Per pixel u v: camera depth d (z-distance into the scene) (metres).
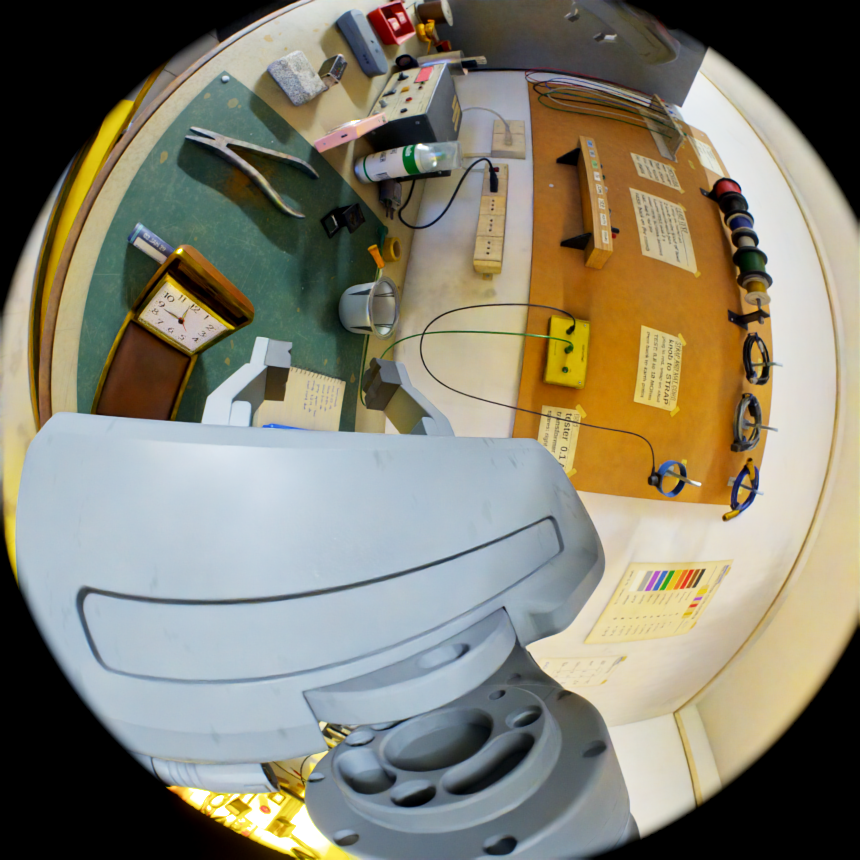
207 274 0.086
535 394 0.446
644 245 0.350
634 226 0.349
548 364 0.412
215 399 0.052
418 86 0.164
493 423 0.487
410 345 0.509
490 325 0.468
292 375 0.252
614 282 0.383
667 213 0.314
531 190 0.407
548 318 0.425
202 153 0.059
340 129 0.145
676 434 0.382
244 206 0.130
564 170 0.363
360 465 0.061
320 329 0.291
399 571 0.050
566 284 0.408
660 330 0.370
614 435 0.417
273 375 0.074
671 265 0.340
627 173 0.321
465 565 0.063
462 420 0.500
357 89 0.143
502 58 0.246
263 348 0.072
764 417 0.301
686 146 0.221
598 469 0.430
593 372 0.416
